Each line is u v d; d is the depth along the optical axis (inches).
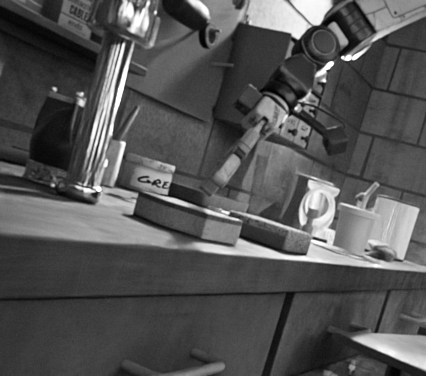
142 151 59.36
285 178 87.52
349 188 107.60
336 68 91.45
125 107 55.70
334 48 30.91
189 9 53.27
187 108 62.16
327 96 91.61
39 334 17.82
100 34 27.48
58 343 18.62
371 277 43.01
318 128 30.46
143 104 57.52
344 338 35.17
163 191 49.09
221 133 70.21
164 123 60.96
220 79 66.91
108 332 20.55
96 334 20.04
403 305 57.49
